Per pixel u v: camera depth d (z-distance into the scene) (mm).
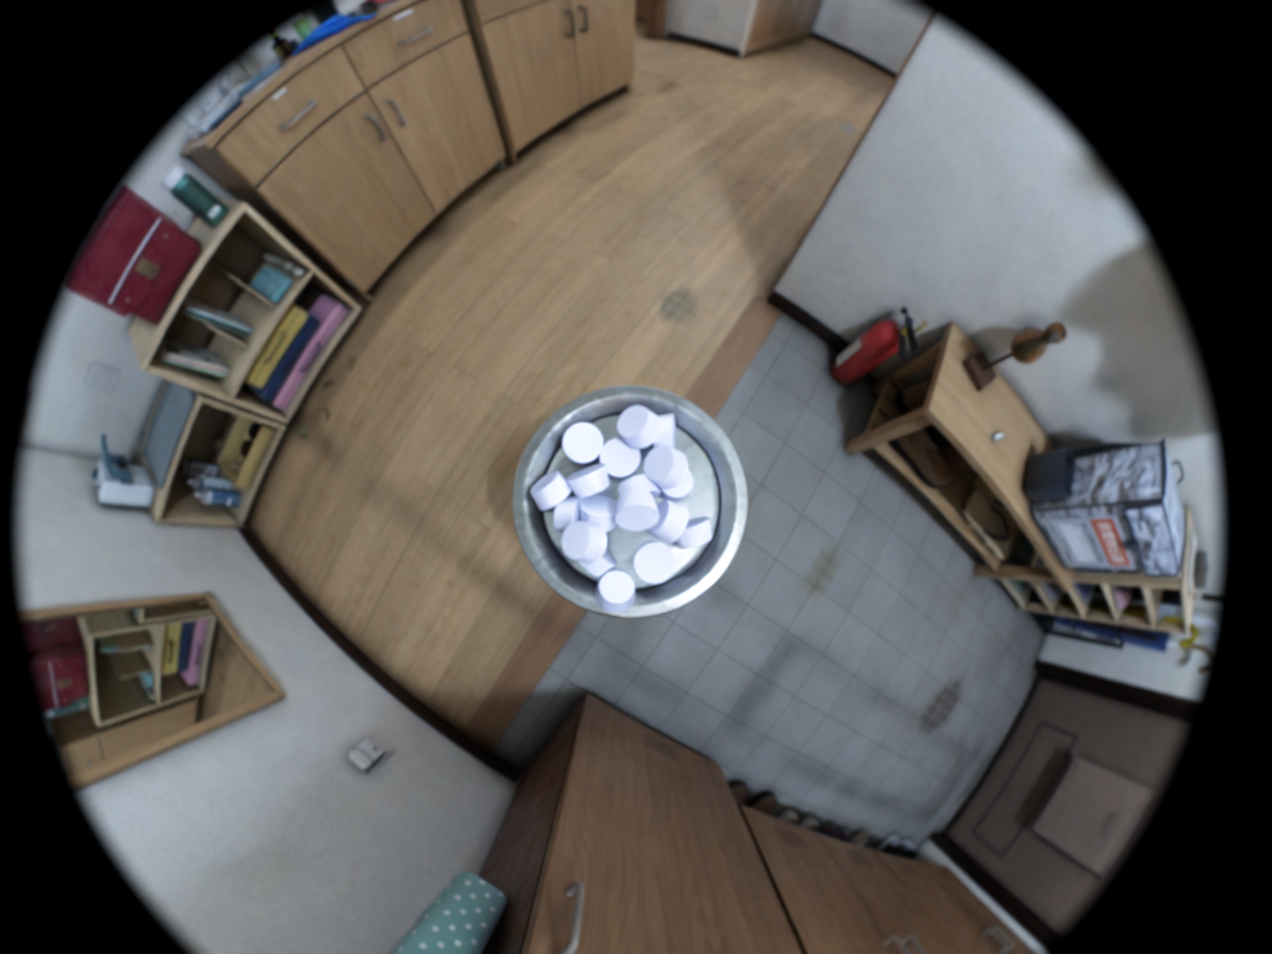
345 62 299
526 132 994
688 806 682
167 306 409
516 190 1117
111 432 502
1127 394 320
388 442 1082
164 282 356
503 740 1046
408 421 1083
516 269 1101
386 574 1067
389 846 520
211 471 992
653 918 337
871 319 867
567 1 468
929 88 206
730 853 563
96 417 417
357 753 665
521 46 590
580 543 407
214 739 406
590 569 435
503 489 1073
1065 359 440
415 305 1100
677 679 1050
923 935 357
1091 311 297
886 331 771
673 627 1056
